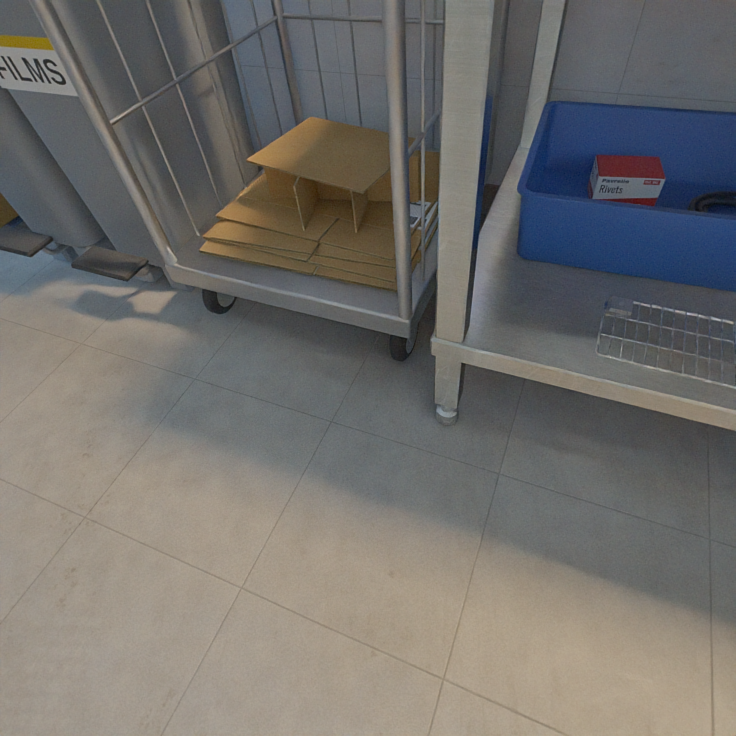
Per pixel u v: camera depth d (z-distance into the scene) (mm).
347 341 976
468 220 508
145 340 1021
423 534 715
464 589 662
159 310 1079
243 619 658
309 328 1008
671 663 591
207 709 596
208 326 1034
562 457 777
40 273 1201
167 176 930
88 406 918
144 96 834
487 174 1071
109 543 741
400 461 794
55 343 1035
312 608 661
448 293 596
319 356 956
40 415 912
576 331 655
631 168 782
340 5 999
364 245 850
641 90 912
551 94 974
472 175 469
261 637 643
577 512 719
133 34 784
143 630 659
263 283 853
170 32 848
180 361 975
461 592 660
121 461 834
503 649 613
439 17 948
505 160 1109
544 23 818
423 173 673
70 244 1124
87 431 880
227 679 615
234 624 655
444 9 377
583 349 634
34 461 847
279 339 994
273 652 630
